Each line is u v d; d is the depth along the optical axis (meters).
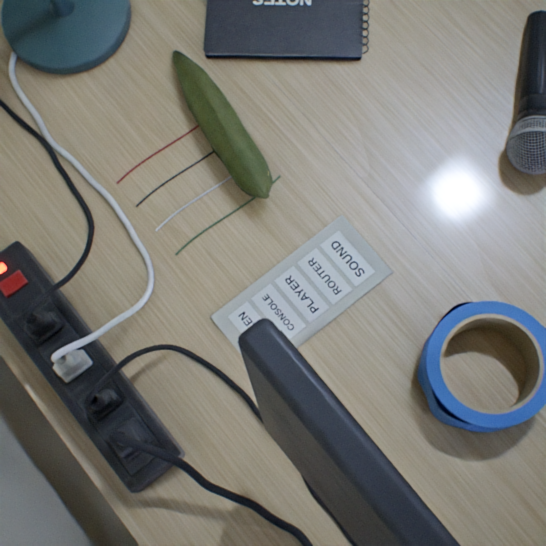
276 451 0.721
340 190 0.777
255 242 0.768
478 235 0.760
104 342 0.751
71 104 0.810
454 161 0.779
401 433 0.720
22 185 0.792
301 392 0.312
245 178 0.743
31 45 0.808
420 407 0.725
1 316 0.726
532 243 0.756
